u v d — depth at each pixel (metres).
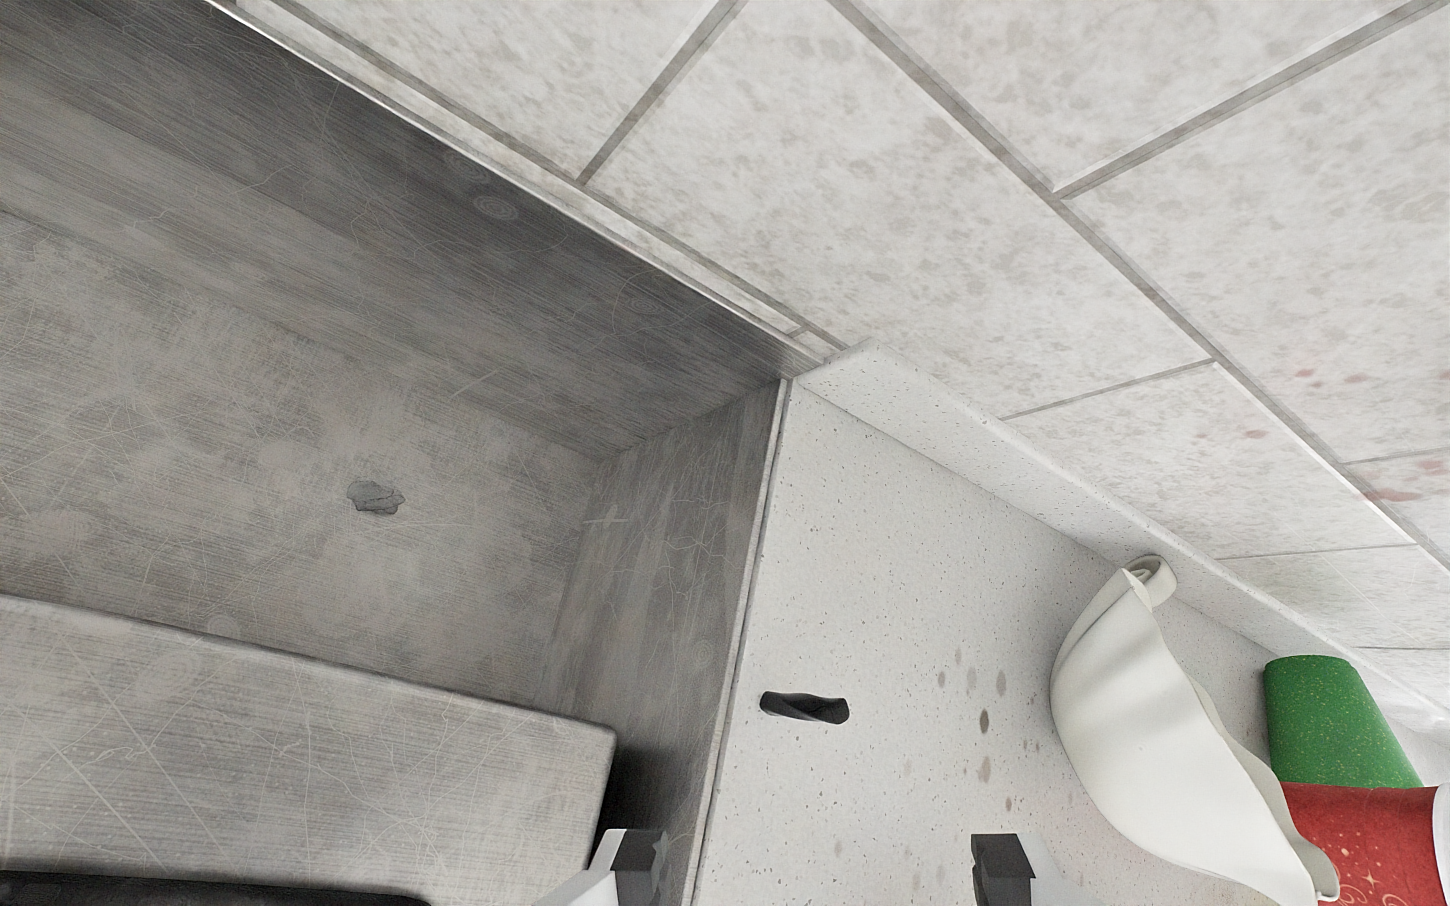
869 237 0.224
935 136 0.185
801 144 0.196
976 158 0.189
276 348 0.359
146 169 0.261
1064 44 0.157
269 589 0.336
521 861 0.238
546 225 0.244
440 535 0.385
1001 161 0.188
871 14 0.159
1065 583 0.395
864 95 0.178
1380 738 0.443
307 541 0.349
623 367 0.328
